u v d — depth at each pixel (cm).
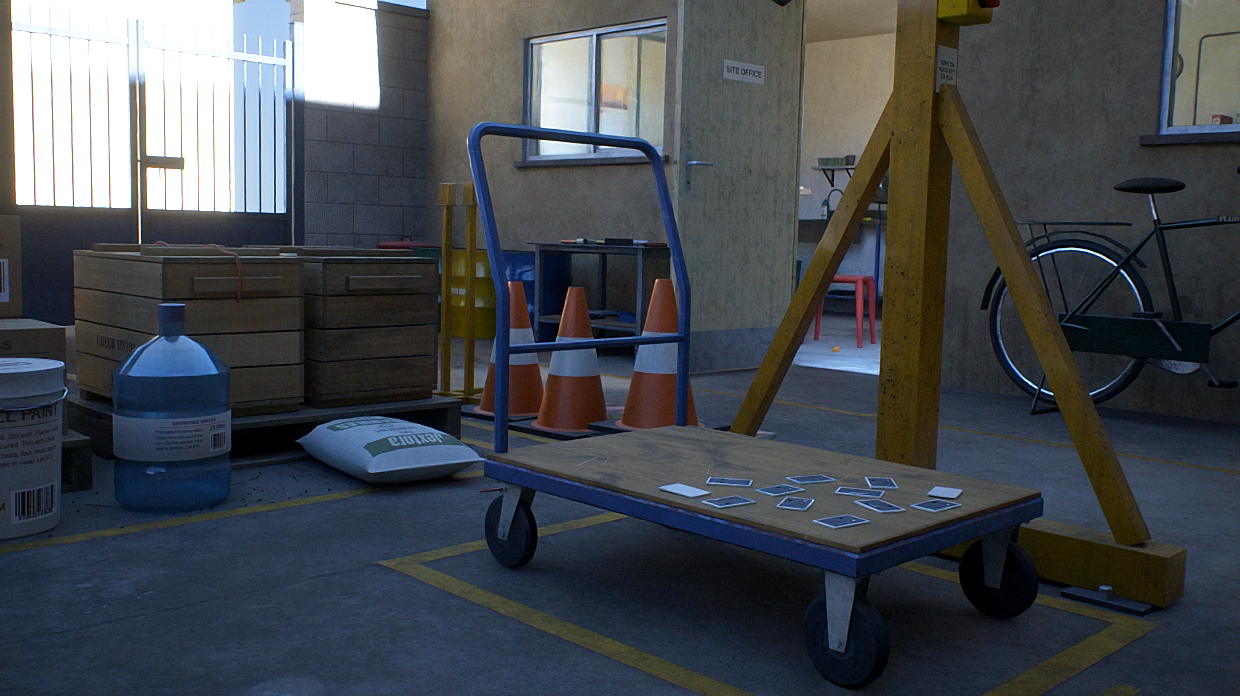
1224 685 181.1
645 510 198.2
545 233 745.7
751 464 225.2
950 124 244.6
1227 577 240.7
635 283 689.0
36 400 245.4
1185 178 462.2
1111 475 223.7
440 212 827.3
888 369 255.7
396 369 361.3
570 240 663.9
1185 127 464.1
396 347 360.6
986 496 202.3
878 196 1016.2
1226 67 832.5
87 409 337.7
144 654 182.1
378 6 794.1
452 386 500.6
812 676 180.3
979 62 523.3
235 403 324.2
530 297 681.8
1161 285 471.0
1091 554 224.8
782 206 593.3
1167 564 214.7
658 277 675.1
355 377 351.1
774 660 186.7
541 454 229.7
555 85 774.7
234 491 294.2
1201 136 453.8
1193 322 425.2
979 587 211.6
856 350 710.8
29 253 656.4
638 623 202.7
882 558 171.6
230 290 318.1
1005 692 175.6
